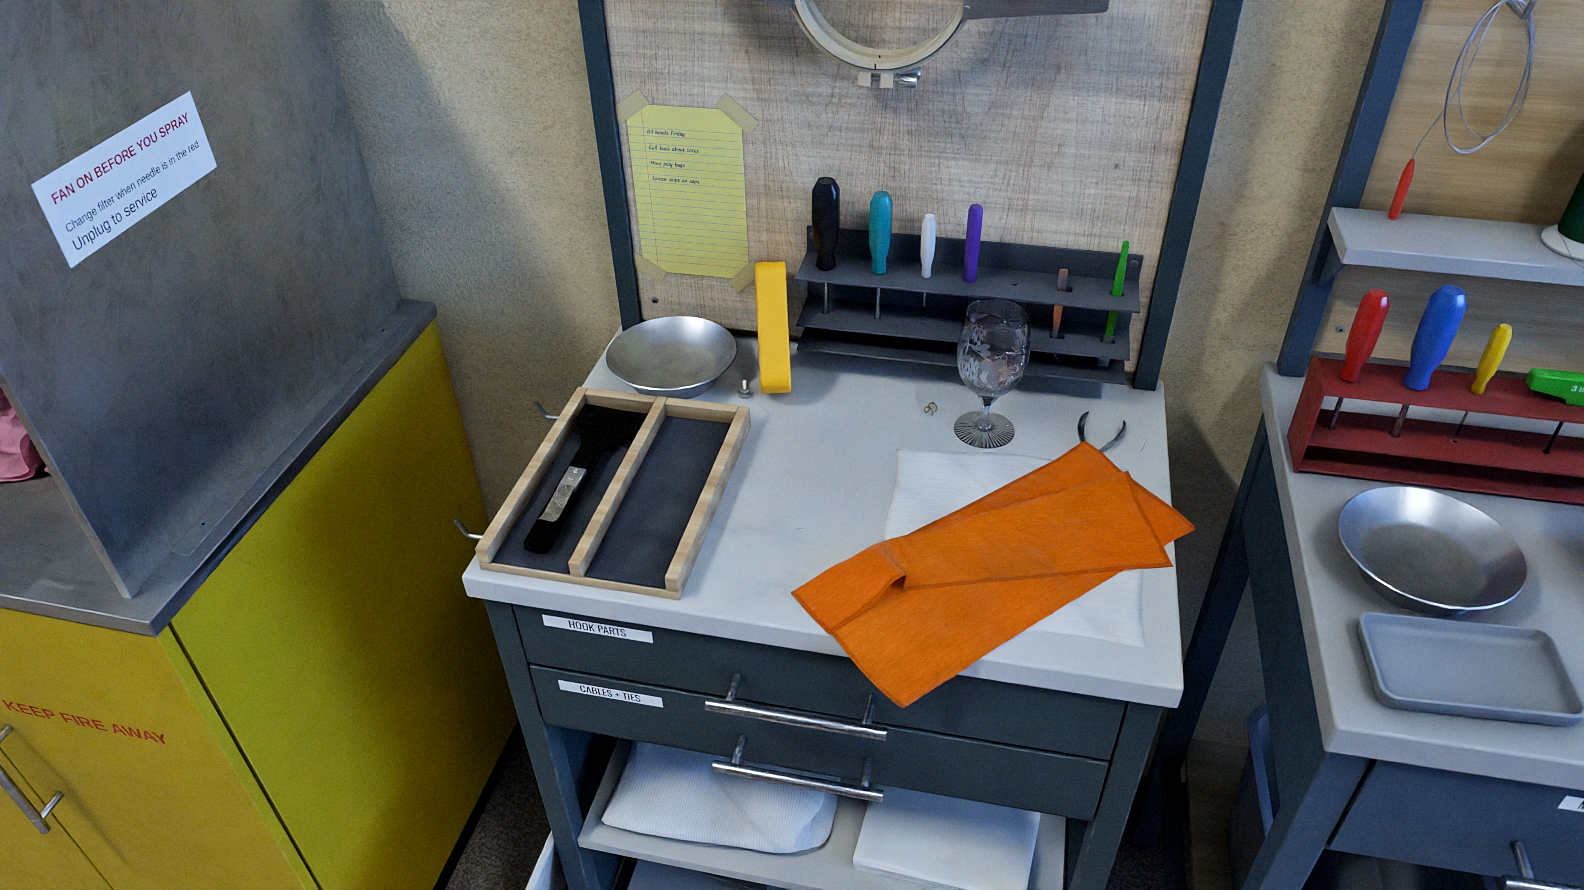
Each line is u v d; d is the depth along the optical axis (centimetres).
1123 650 92.7
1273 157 107.0
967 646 93.0
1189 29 97.7
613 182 120.2
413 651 146.4
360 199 127.9
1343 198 103.2
